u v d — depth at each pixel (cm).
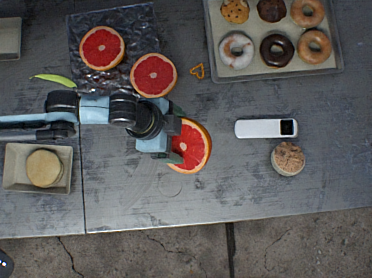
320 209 136.8
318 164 138.8
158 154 106.7
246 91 142.0
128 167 138.0
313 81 142.7
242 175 138.1
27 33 144.0
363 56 144.2
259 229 226.8
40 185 132.4
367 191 137.8
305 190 137.6
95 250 224.3
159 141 101.6
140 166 138.1
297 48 141.7
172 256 224.3
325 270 224.0
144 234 225.8
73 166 137.9
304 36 141.0
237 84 142.2
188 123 111.7
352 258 225.0
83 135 139.3
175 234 226.0
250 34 144.2
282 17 139.9
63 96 92.6
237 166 138.5
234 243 225.6
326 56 140.3
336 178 138.3
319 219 227.8
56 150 136.4
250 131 137.9
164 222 135.7
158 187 137.3
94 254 224.0
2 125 96.5
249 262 224.3
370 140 140.1
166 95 141.4
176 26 144.8
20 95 141.0
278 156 131.7
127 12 145.4
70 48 143.4
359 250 225.6
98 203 136.3
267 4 138.5
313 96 142.0
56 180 135.1
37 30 144.2
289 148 132.1
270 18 138.7
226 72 142.3
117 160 138.3
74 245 224.5
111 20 144.9
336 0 147.0
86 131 139.5
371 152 139.6
